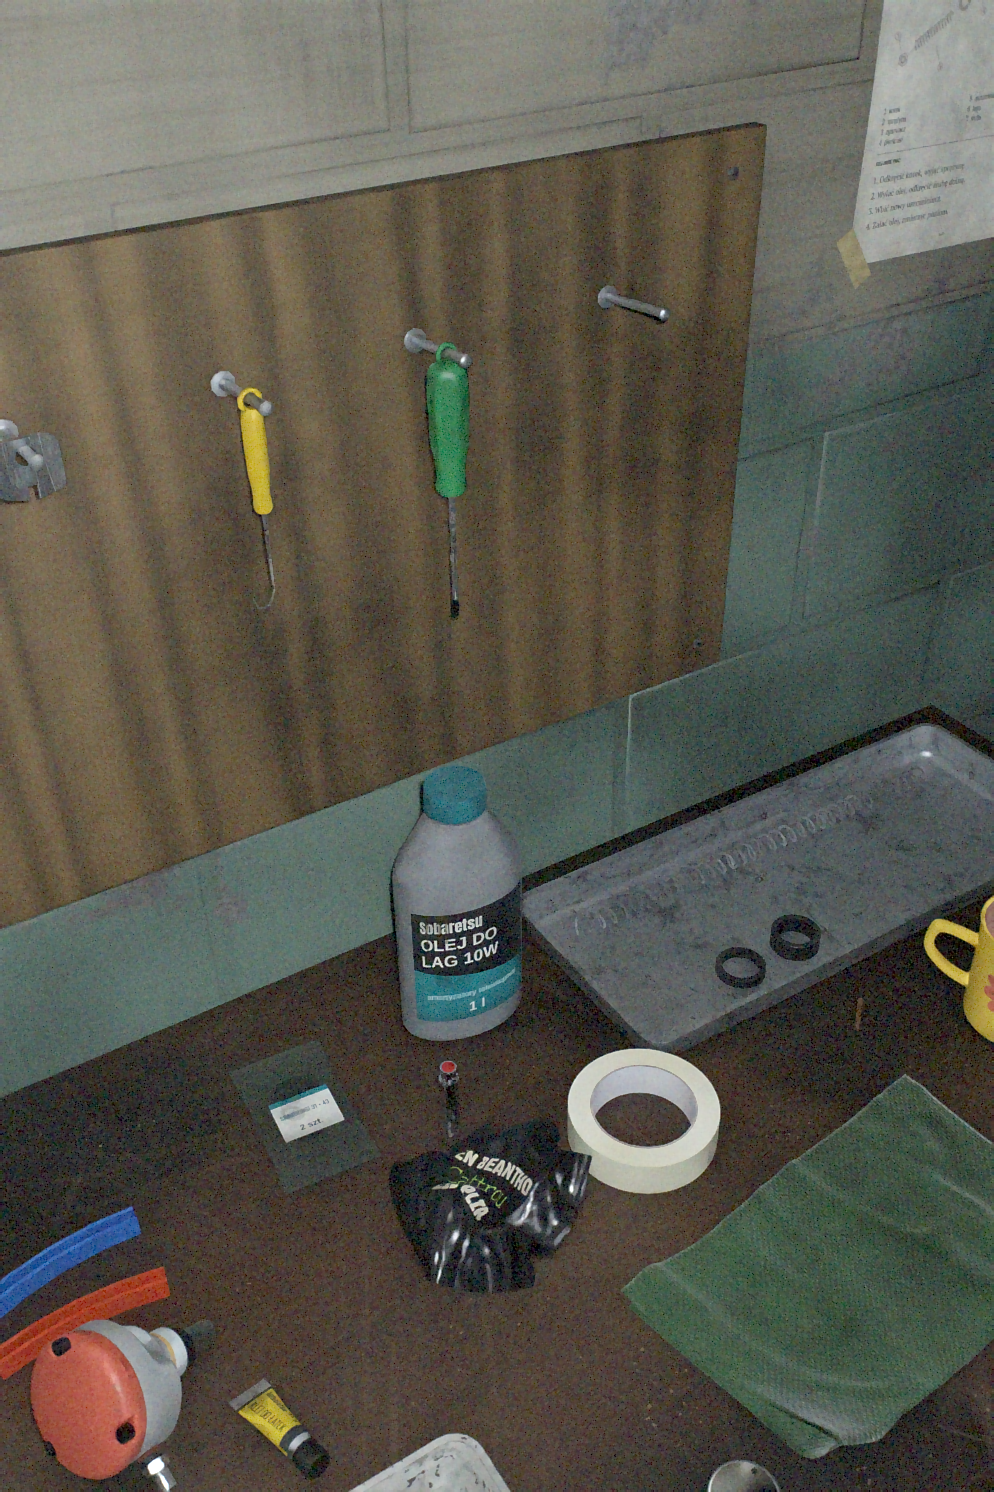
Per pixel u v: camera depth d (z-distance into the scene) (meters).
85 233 0.850
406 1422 0.909
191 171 0.866
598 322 1.057
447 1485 0.875
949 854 1.353
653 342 1.094
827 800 1.422
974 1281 0.978
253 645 1.033
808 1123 1.098
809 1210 1.026
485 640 1.150
